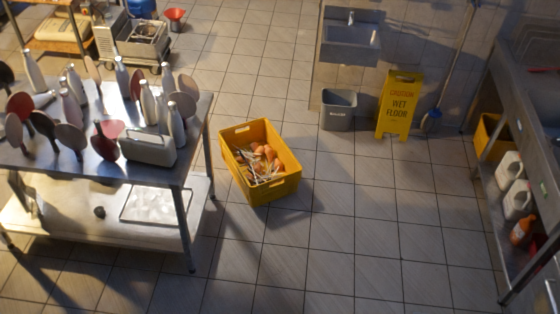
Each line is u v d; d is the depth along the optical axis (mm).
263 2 5132
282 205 3156
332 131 3698
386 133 3709
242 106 3866
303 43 4580
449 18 3117
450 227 3086
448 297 2725
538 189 2355
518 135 2647
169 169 2147
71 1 3573
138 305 2610
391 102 3448
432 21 3151
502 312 2672
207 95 2537
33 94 2484
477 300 2718
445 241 3004
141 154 2101
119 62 2313
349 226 3058
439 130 3762
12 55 4248
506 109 2846
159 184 2093
